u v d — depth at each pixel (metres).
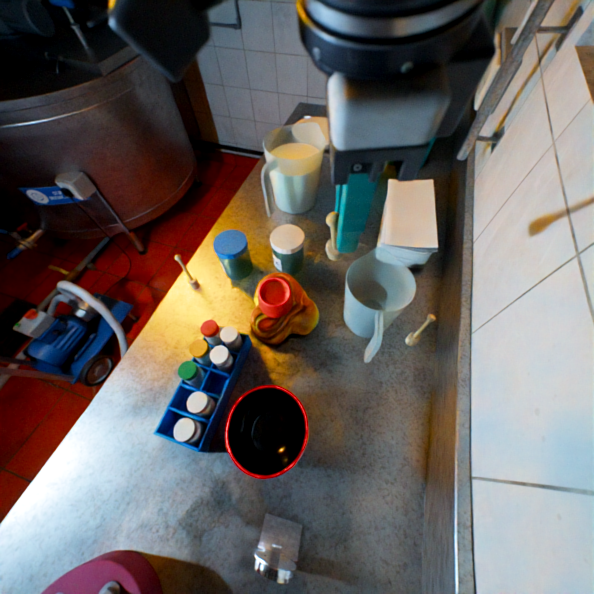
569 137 0.349
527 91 0.511
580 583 0.205
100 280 1.776
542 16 0.432
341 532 0.399
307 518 0.408
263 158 0.897
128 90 1.284
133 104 1.325
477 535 0.313
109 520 0.418
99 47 1.247
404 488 0.423
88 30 1.447
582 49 0.402
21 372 1.087
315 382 0.511
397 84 0.095
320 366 0.527
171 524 0.411
